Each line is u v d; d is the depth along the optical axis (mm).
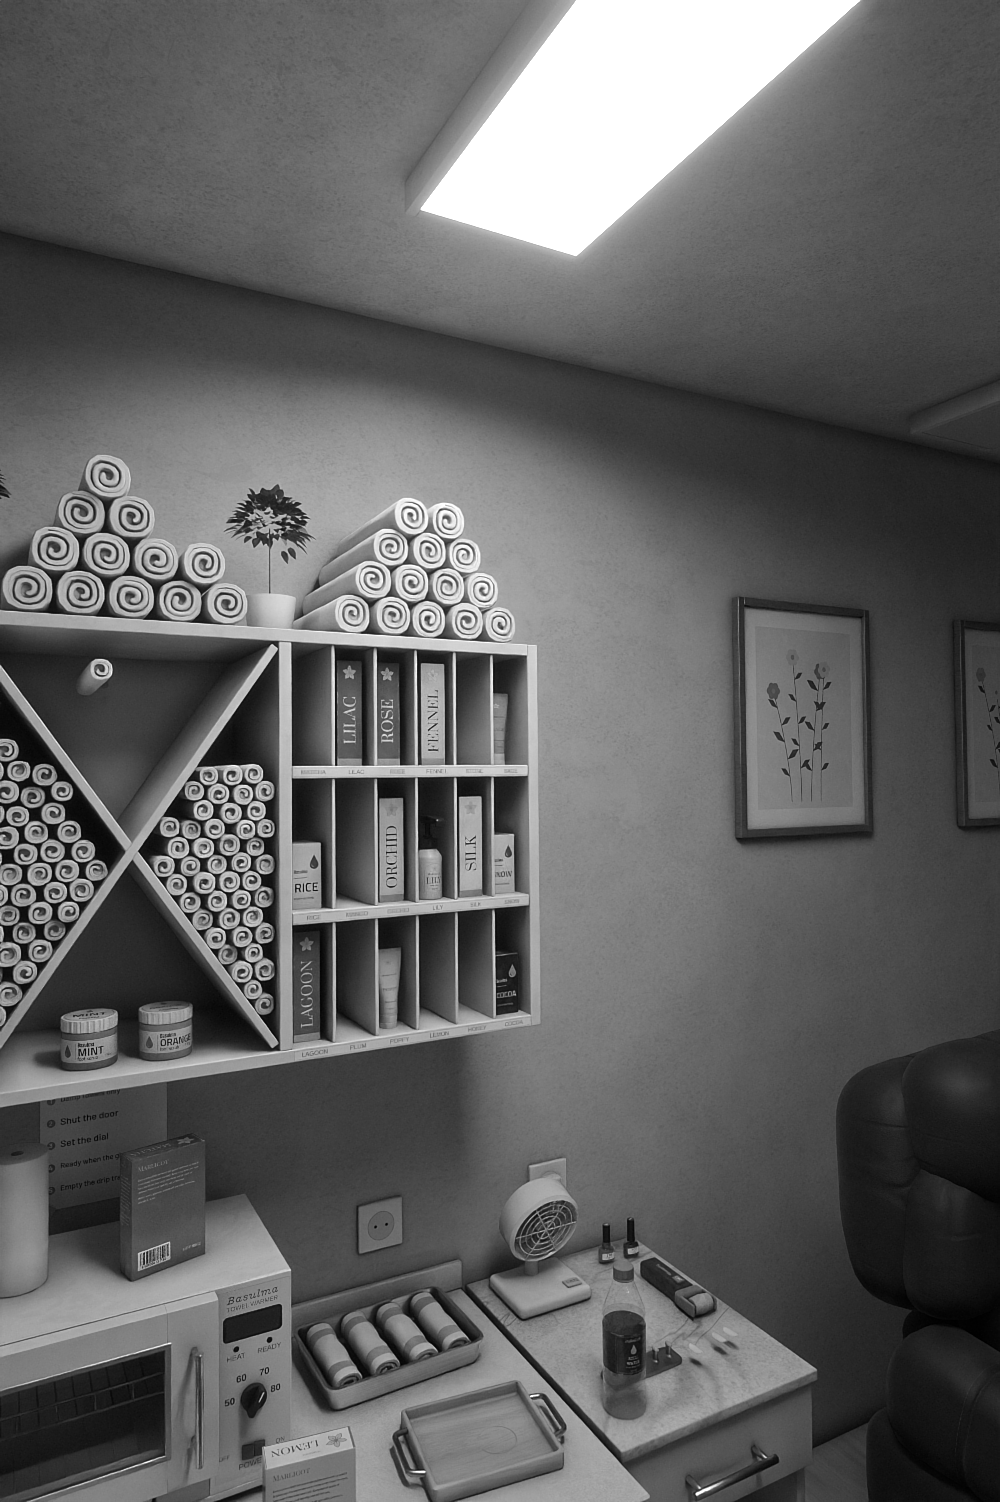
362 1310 1625
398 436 1762
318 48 1097
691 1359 1542
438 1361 1500
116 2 1029
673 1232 2012
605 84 1099
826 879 2251
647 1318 1659
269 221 1438
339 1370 1454
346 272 1585
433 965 1526
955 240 1506
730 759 2121
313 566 1678
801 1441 1509
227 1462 1240
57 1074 1225
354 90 1164
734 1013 2107
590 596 1955
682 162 1238
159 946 1531
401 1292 1705
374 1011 1395
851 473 2328
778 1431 1487
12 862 1210
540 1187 1724
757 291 1660
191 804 1309
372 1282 1694
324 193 1370
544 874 1885
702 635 2092
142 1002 1516
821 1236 2213
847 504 2319
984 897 2525
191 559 1285
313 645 1380
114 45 1089
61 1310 1193
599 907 1945
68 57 1107
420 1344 1514
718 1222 2070
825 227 1467
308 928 1403
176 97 1174
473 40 1087
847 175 1339
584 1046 1919
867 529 2350
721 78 1091
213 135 1244
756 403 2165
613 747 1972
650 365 1958
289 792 1334
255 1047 1339
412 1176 1736
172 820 1273
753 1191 2119
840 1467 2105
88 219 1428
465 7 1040
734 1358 1543
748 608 2141
